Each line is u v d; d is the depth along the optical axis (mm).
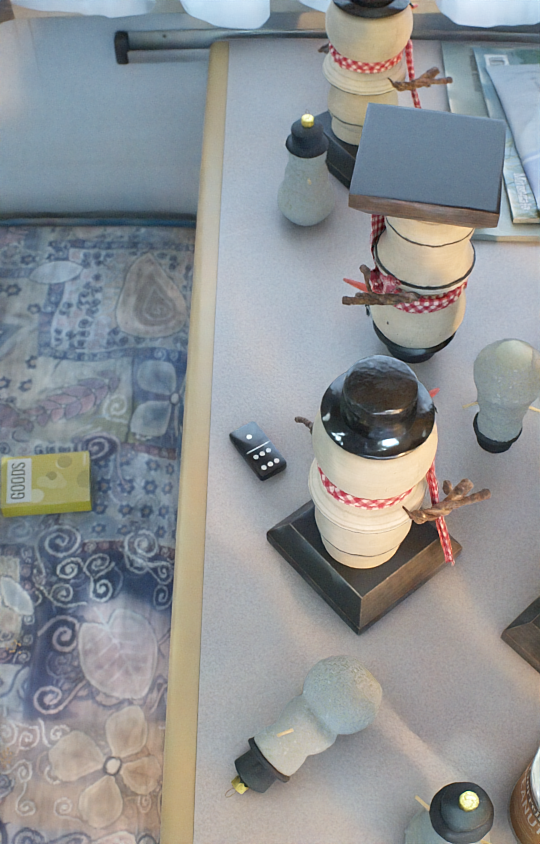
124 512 1105
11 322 1255
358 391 608
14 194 1353
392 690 716
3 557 1073
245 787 665
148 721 985
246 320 904
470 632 739
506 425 771
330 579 742
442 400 854
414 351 845
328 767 686
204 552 781
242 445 822
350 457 625
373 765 686
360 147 728
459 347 885
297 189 931
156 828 928
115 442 1156
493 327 898
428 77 930
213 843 658
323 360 879
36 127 1263
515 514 793
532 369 721
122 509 1107
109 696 996
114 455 1144
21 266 1305
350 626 740
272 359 880
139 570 1070
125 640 1028
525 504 798
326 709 650
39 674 1009
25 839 914
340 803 672
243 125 1051
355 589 730
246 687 719
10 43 1162
